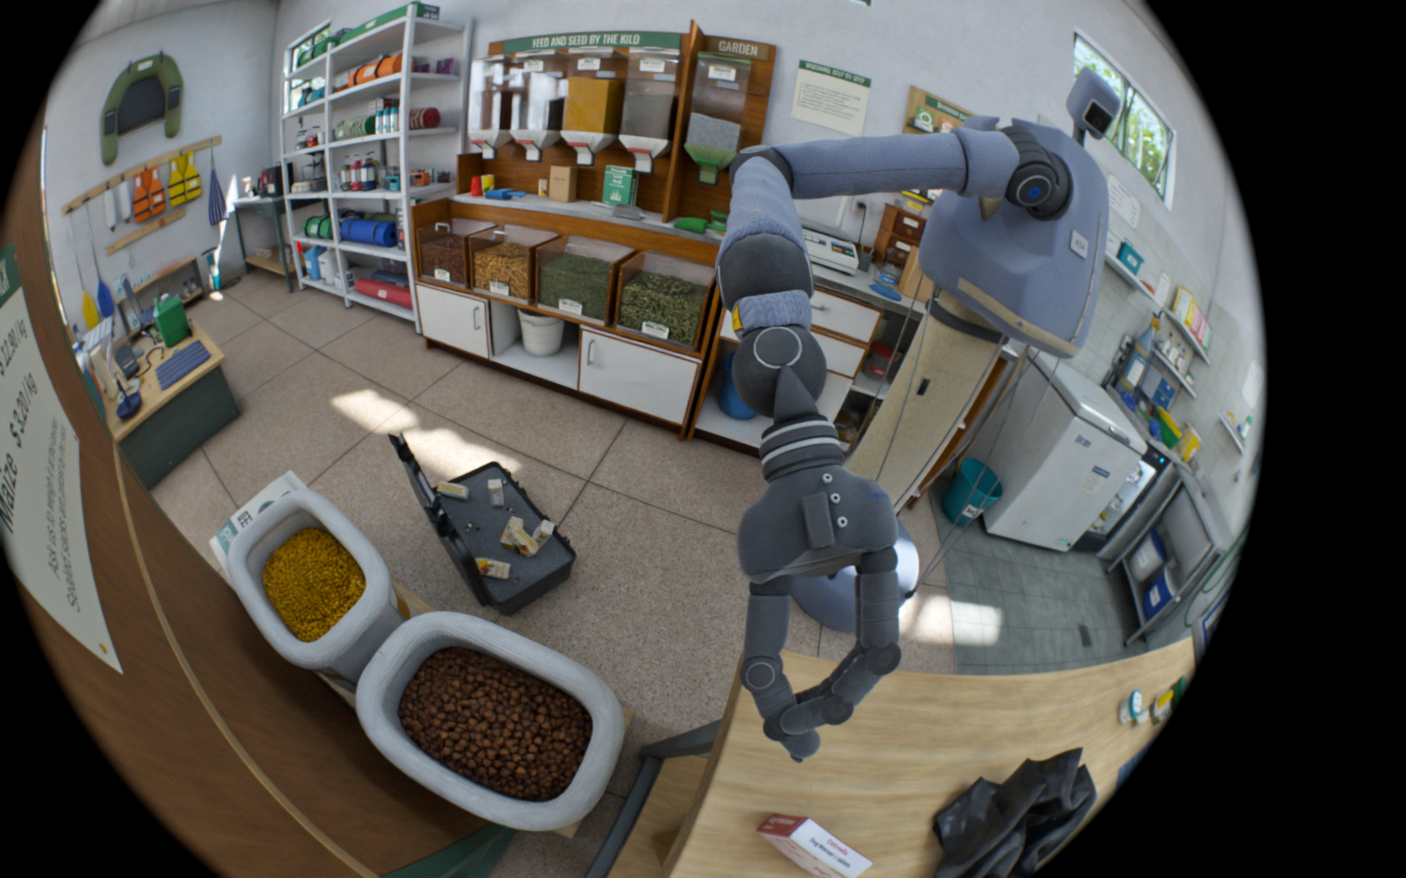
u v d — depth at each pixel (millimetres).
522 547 1064
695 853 132
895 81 1126
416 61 1842
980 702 192
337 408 1651
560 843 469
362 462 1416
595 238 1741
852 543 194
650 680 908
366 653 478
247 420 1439
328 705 490
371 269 2901
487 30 1621
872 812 134
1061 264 418
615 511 1424
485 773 347
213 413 1278
